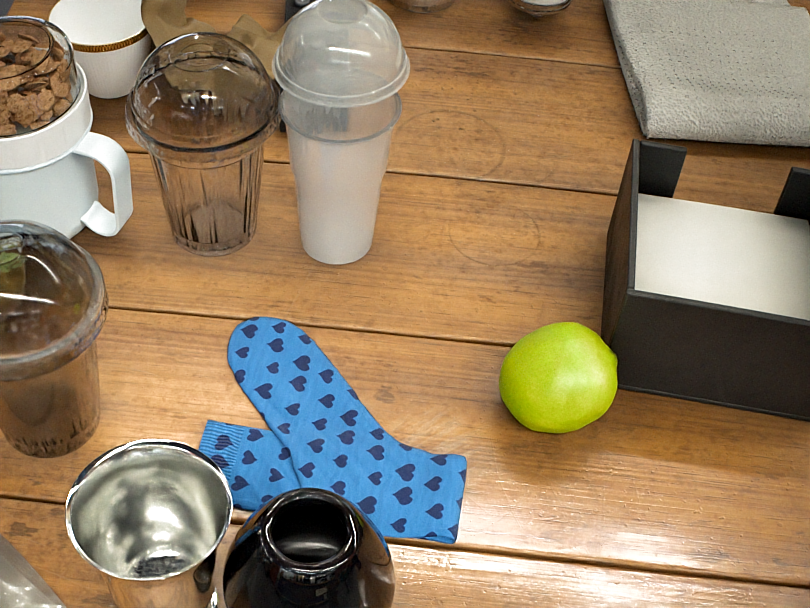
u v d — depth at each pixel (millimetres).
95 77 881
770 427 721
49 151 735
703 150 864
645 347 701
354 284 795
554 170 853
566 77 915
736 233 743
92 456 724
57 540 691
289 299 789
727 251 734
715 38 912
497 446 719
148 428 734
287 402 739
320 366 754
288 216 833
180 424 735
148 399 746
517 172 853
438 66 925
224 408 741
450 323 774
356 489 699
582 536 682
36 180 754
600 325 770
